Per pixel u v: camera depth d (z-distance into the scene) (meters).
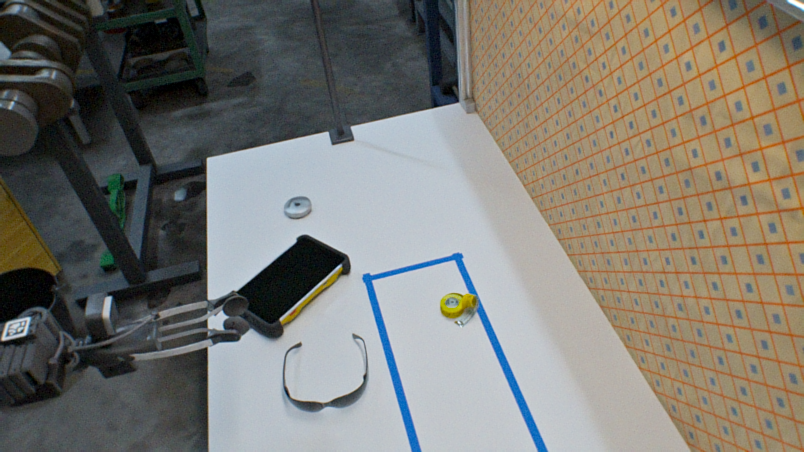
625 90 0.878
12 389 0.789
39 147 3.133
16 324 0.829
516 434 0.983
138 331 0.926
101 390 1.997
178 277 2.283
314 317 1.202
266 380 1.107
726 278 0.747
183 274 2.281
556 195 1.235
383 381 1.080
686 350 0.879
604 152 0.986
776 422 0.717
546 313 1.151
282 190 1.506
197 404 1.920
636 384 1.025
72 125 3.260
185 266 2.310
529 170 1.360
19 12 1.826
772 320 0.683
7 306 2.164
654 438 0.954
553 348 1.093
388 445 0.992
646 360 1.012
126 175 2.785
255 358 1.145
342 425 1.026
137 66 3.272
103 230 2.094
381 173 1.515
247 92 3.324
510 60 1.316
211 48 3.768
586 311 1.145
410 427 1.010
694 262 0.807
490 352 1.101
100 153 3.032
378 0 4.034
